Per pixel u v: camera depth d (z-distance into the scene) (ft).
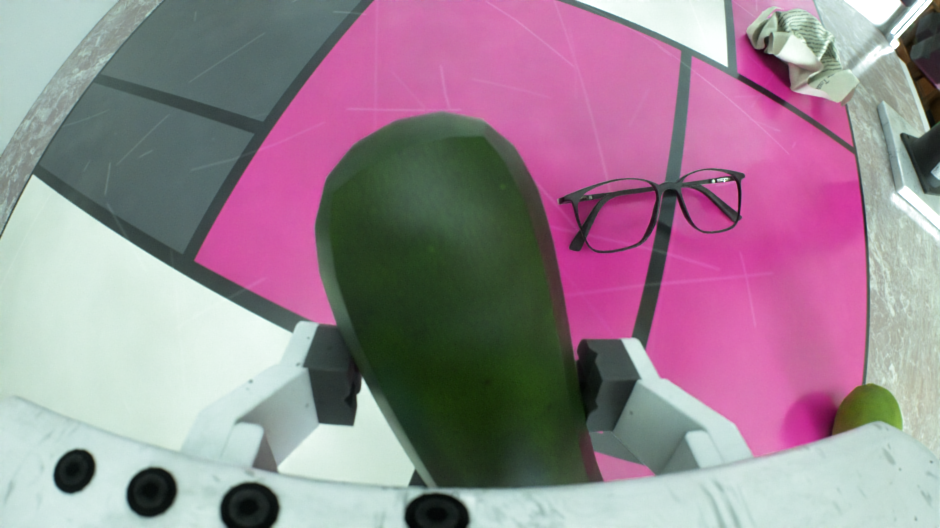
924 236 0.956
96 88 0.868
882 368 0.777
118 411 0.614
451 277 0.202
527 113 0.907
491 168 0.207
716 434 0.231
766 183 0.916
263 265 0.746
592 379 0.301
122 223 0.744
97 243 0.722
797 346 0.777
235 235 0.760
